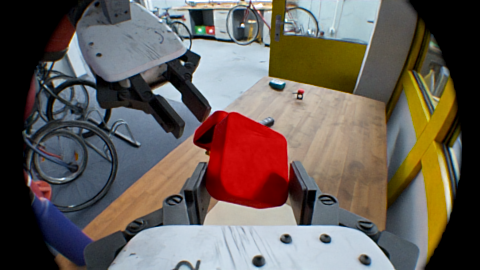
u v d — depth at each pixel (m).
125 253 0.062
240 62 3.821
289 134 0.746
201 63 3.854
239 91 2.827
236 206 0.516
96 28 0.174
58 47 0.261
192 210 0.107
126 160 1.792
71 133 1.545
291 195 0.137
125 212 0.505
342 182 0.565
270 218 0.487
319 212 0.091
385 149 0.666
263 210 0.505
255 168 0.134
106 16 0.179
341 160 0.633
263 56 4.092
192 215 0.107
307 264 0.055
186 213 0.092
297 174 0.123
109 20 0.179
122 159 1.804
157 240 0.067
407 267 0.064
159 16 3.700
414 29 0.837
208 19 5.595
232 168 0.123
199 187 0.115
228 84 3.026
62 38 0.254
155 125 2.222
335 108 0.886
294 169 0.129
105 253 0.077
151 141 2.000
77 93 3.095
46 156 1.066
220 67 3.631
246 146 0.136
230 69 3.532
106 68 0.166
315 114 0.849
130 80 0.179
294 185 0.128
